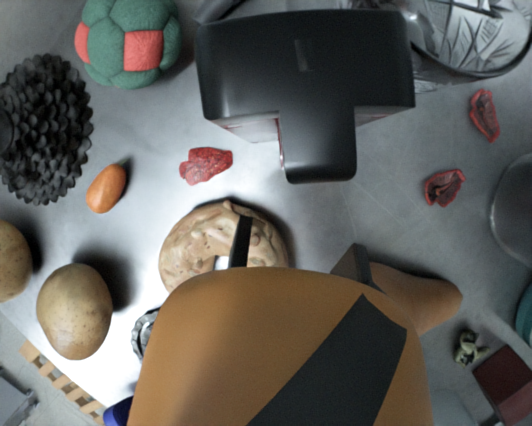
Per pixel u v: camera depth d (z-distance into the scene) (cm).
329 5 11.8
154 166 17.7
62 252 21.8
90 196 16.6
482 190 15.2
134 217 19.6
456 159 14.7
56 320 17.4
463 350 19.8
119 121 16.5
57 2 12.3
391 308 5.4
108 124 16.7
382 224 17.5
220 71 5.3
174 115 16.1
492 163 14.2
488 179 14.7
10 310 26.5
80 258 21.8
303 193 17.4
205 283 5.5
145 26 9.6
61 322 17.4
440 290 16.0
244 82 5.4
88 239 20.9
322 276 5.4
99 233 20.5
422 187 16.0
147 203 19.0
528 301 16.7
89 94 15.7
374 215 17.4
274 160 16.7
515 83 11.2
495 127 12.8
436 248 17.6
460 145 14.2
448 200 15.5
